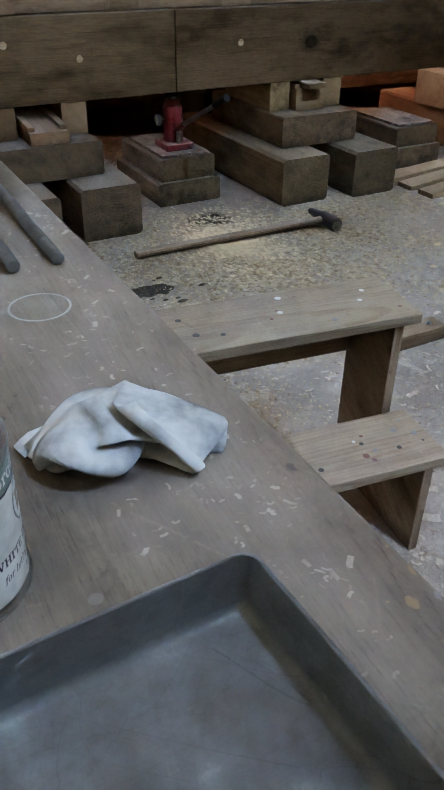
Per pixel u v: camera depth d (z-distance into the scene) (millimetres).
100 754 337
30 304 734
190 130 3693
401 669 382
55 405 584
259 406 1862
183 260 2644
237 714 355
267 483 507
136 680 370
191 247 2715
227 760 336
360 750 339
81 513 479
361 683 325
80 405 497
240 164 3353
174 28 2828
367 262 2651
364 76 4601
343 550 454
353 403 1543
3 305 732
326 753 339
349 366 1529
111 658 375
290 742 344
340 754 339
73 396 538
